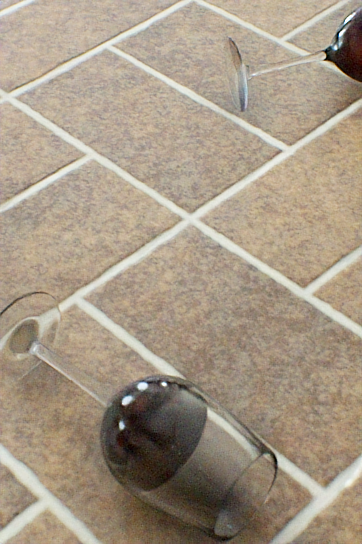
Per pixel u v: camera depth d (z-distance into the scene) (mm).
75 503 665
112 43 1066
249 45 1055
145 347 760
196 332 770
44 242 848
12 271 824
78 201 885
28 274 821
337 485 669
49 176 911
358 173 900
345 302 787
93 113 978
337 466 680
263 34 1070
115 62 1040
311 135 942
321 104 977
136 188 895
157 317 782
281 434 699
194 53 1048
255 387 730
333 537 642
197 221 861
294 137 941
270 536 644
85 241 847
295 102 981
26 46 1066
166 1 1124
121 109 981
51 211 876
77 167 919
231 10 1106
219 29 1079
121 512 659
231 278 810
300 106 976
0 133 959
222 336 766
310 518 652
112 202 882
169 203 879
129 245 842
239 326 773
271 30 1075
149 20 1097
